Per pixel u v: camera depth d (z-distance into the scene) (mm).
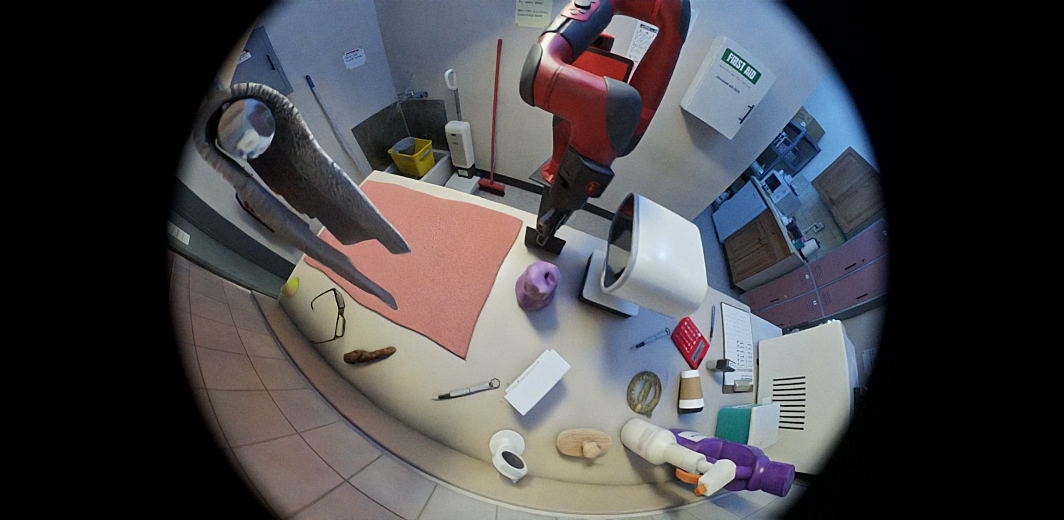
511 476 176
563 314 418
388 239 131
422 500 116
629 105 188
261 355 133
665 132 920
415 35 721
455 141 1351
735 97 454
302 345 258
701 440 198
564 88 200
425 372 327
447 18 624
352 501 62
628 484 231
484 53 836
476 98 1153
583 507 162
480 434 283
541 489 205
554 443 285
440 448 244
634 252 229
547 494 193
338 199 81
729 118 555
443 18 623
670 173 1138
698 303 218
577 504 170
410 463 172
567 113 232
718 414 295
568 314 419
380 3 448
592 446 237
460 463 223
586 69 422
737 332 415
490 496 164
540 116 1168
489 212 524
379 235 123
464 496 153
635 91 182
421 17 603
